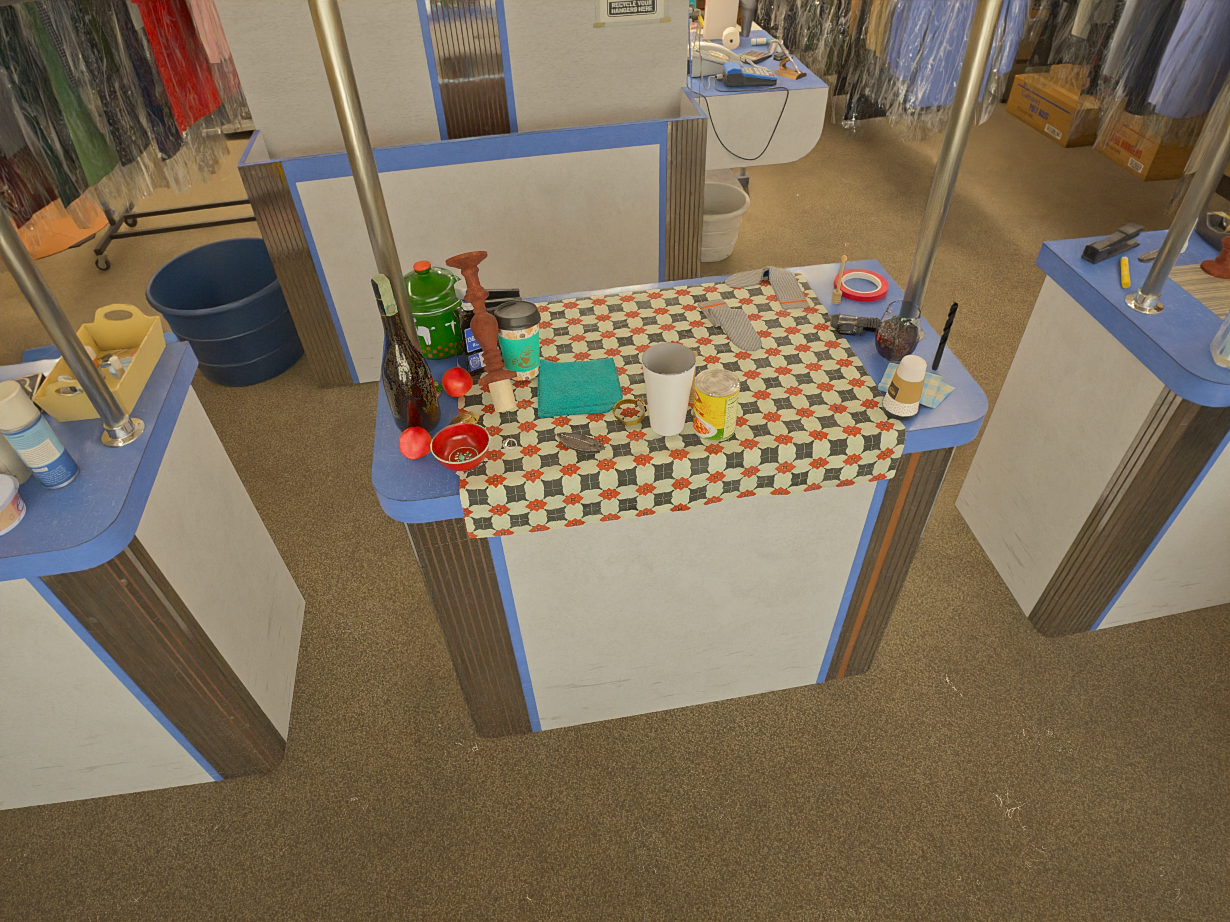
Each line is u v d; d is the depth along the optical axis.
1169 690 1.935
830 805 1.768
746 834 1.728
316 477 2.608
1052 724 1.886
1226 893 1.580
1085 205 3.881
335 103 1.063
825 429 1.341
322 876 1.685
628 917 1.612
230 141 4.874
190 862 1.709
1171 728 1.860
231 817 1.783
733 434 1.341
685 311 1.621
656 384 1.251
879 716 1.923
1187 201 1.428
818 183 4.118
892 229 3.730
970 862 1.662
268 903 1.645
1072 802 1.744
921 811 1.748
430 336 1.474
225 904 1.643
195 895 1.657
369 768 1.867
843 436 1.326
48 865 1.702
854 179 4.145
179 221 4.064
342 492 2.553
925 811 1.748
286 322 2.933
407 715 1.967
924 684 1.982
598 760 1.867
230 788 1.835
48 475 1.274
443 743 1.910
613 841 1.727
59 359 1.461
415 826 1.763
